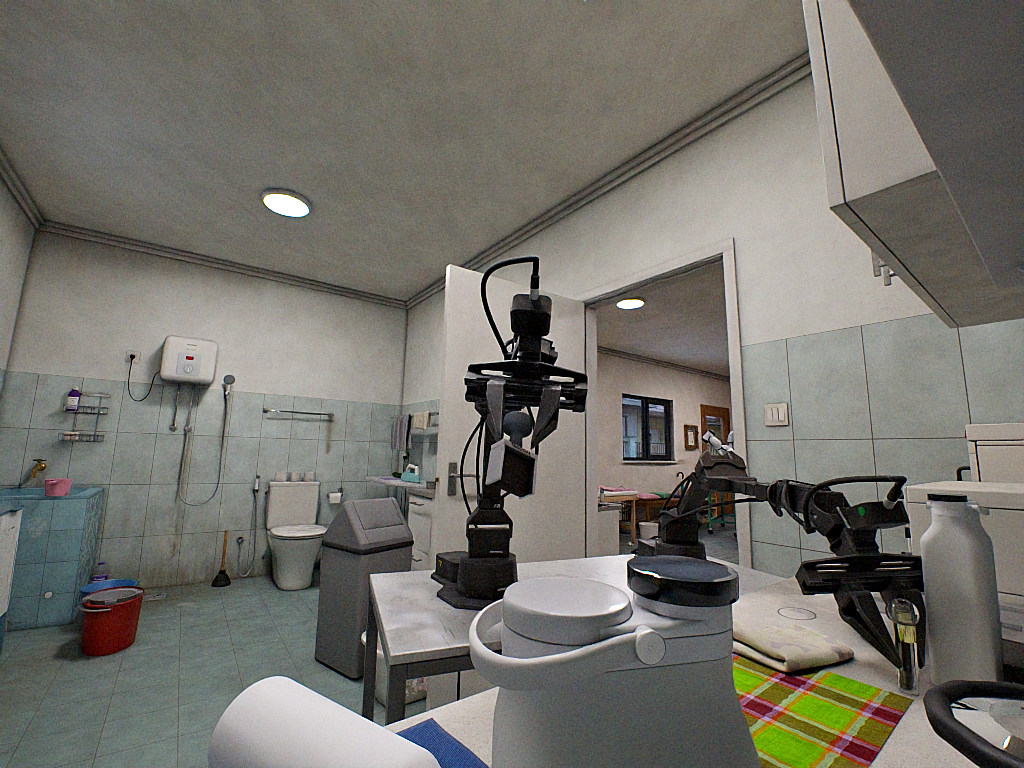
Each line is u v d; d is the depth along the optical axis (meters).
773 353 1.756
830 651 0.534
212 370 3.550
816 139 1.705
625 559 1.306
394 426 4.302
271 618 2.851
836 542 0.568
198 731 1.676
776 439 1.711
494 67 1.847
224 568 3.637
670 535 1.155
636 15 1.602
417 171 2.569
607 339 6.290
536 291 0.506
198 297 3.742
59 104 2.048
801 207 1.727
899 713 0.422
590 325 2.736
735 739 0.123
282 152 2.412
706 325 5.492
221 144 2.347
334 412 4.324
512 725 0.123
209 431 3.686
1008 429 0.978
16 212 2.795
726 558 4.848
